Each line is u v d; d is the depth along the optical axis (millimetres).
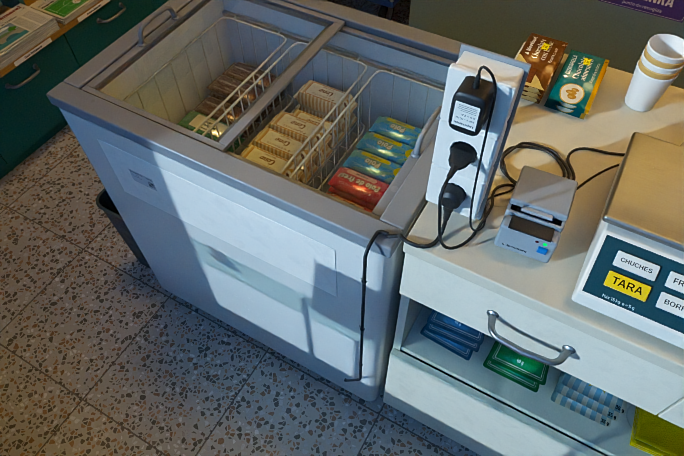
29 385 1658
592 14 2091
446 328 1160
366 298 1080
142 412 1605
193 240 1333
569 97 1010
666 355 745
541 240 793
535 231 796
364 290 995
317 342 1416
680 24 1961
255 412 1600
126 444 1552
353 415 1590
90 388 1650
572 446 1125
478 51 658
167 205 1249
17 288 1859
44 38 1992
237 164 1019
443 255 846
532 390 1163
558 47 1078
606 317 780
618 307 749
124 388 1648
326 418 1586
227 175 1004
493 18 2310
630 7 2004
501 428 1238
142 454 1535
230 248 1250
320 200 965
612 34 2108
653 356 752
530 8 2197
